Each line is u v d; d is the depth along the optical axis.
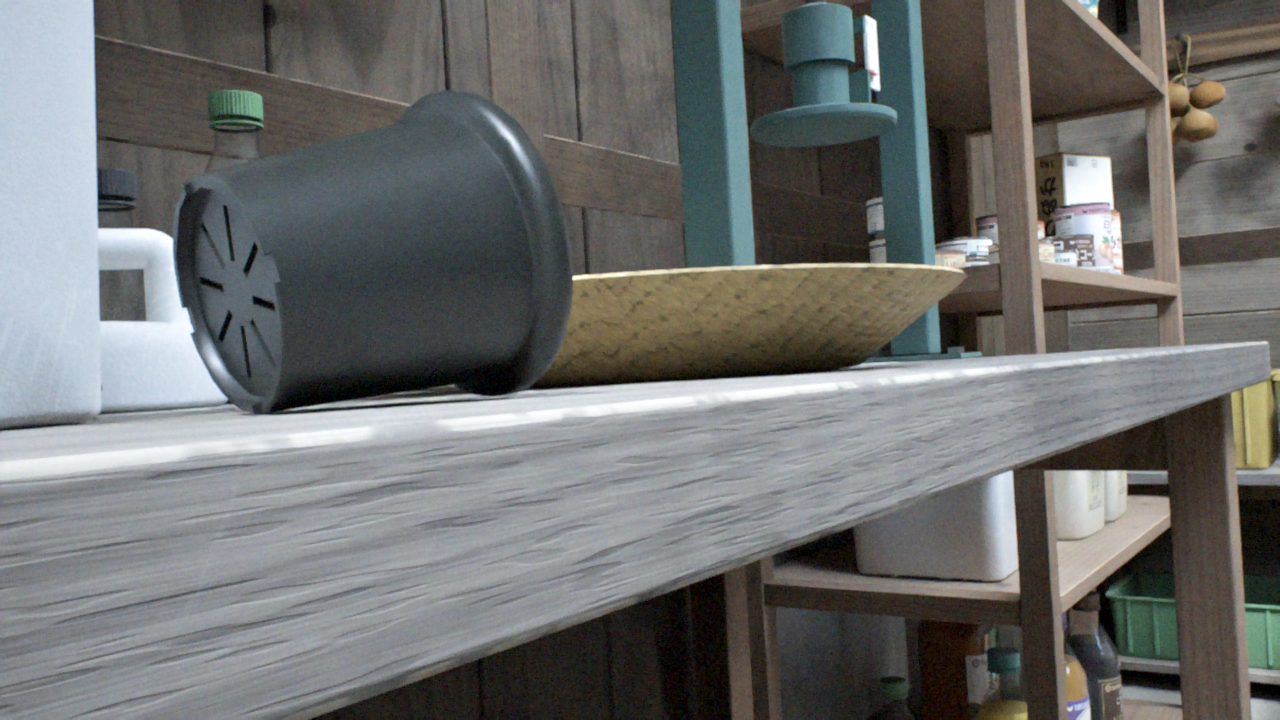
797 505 0.230
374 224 0.228
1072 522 1.522
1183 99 2.463
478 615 0.152
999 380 0.346
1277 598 2.457
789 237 1.561
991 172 2.338
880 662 1.733
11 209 0.229
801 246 1.593
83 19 0.267
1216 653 0.947
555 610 0.165
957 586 1.269
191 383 0.462
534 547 0.162
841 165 1.719
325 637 0.131
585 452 0.173
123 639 0.111
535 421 0.164
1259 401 2.208
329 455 0.133
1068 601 1.214
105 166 0.746
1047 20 1.414
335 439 0.134
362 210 0.228
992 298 1.585
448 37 1.021
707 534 0.201
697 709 1.248
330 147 0.240
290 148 0.868
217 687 0.119
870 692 1.697
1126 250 2.690
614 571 0.178
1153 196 1.897
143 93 0.769
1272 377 2.284
